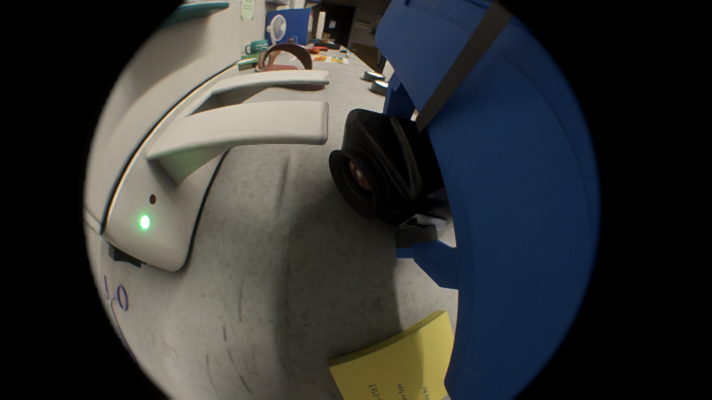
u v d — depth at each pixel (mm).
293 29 549
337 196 113
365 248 98
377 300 82
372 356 57
